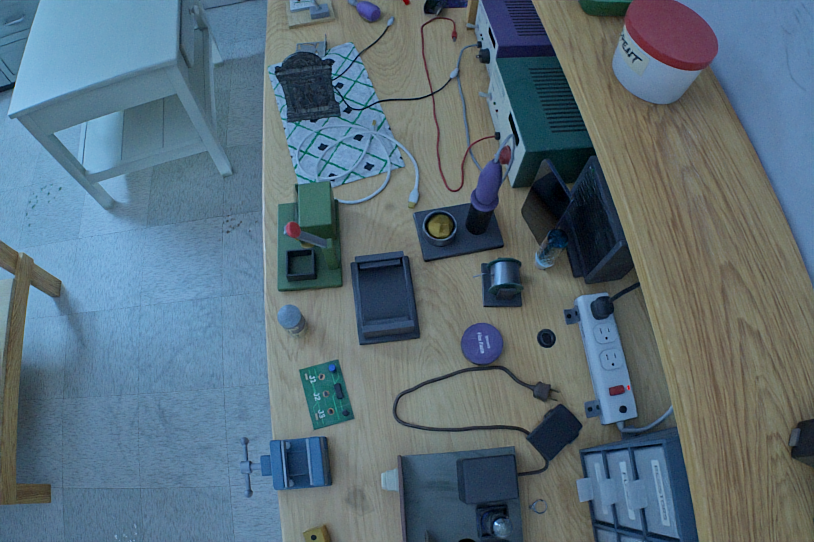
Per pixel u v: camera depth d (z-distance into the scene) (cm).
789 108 42.1
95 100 124.7
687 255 41.8
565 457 65.7
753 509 32.9
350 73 92.3
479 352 69.3
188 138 157.2
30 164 181.8
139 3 130.7
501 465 54.9
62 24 129.2
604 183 65.0
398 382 70.1
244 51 203.1
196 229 168.8
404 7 100.6
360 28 97.9
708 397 36.8
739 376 37.4
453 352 71.8
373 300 73.6
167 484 135.2
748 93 48.0
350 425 67.7
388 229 79.5
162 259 164.3
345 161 84.2
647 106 48.7
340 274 74.8
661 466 48.5
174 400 145.6
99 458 137.2
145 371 148.9
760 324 39.2
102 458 137.3
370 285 74.5
